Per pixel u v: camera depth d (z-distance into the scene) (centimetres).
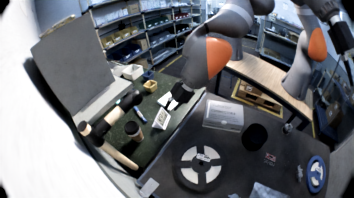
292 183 20.5
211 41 32.9
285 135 34.6
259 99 159.7
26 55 11.6
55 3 65.6
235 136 39.4
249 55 91.0
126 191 20.7
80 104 25.3
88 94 26.7
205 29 35.9
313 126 109.3
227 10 30.2
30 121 7.0
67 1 81.0
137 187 31.6
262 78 66.7
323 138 85.3
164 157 37.2
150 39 235.3
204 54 33.8
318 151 22.7
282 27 203.0
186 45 35.9
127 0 162.7
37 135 7.3
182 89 43.3
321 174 14.2
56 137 12.7
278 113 145.7
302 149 27.6
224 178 29.8
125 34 163.2
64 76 19.3
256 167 29.8
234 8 28.9
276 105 144.6
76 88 23.1
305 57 39.2
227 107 43.0
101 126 23.8
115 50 201.6
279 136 35.2
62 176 7.1
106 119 25.2
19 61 7.4
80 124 20.3
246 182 27.2
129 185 27.3
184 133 43.0
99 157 28.8
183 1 290.5
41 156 5.8
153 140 51.9
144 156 46.7
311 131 105.5
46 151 7.4
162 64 275.0
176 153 37.9
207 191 27.8
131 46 214.5
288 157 28.1
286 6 151.0
